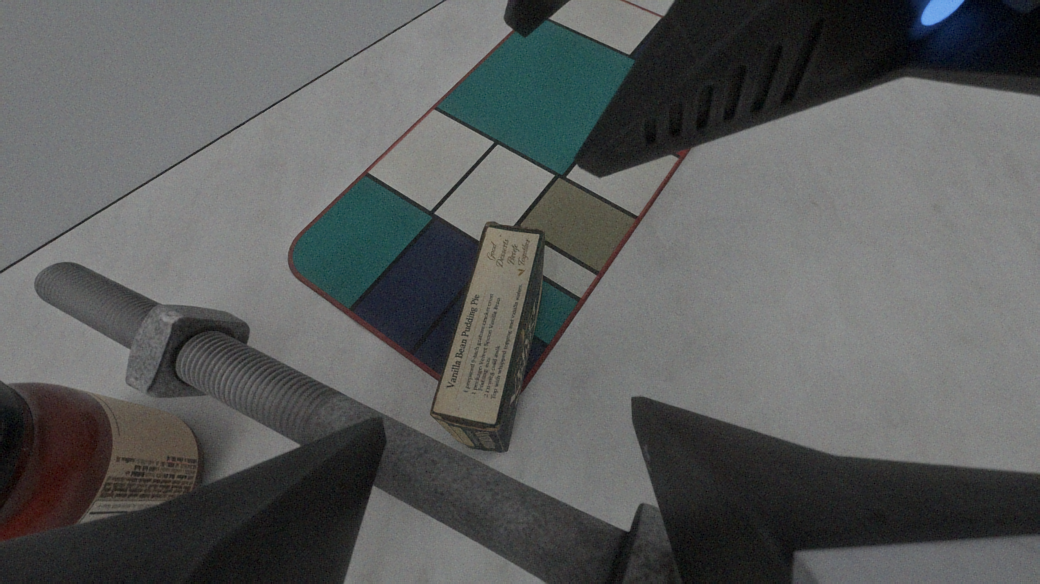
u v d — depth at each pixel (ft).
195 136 1.240
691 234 1.160
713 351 1.031
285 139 1.288
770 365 1.017
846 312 1.071
